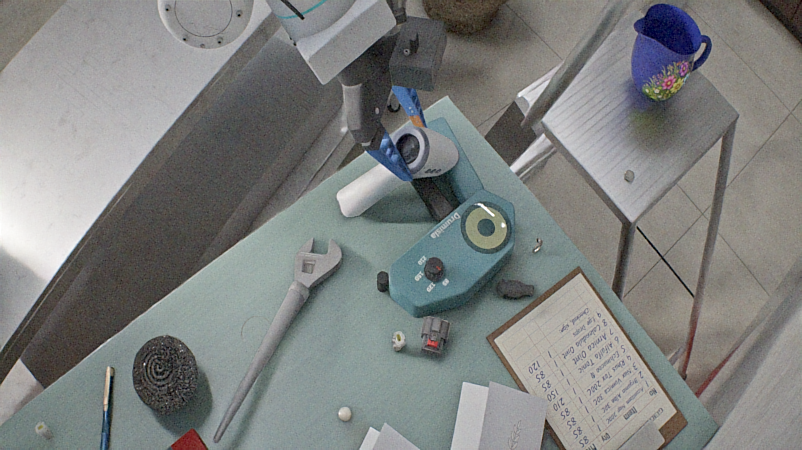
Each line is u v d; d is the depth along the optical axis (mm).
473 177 920
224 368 833
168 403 751
